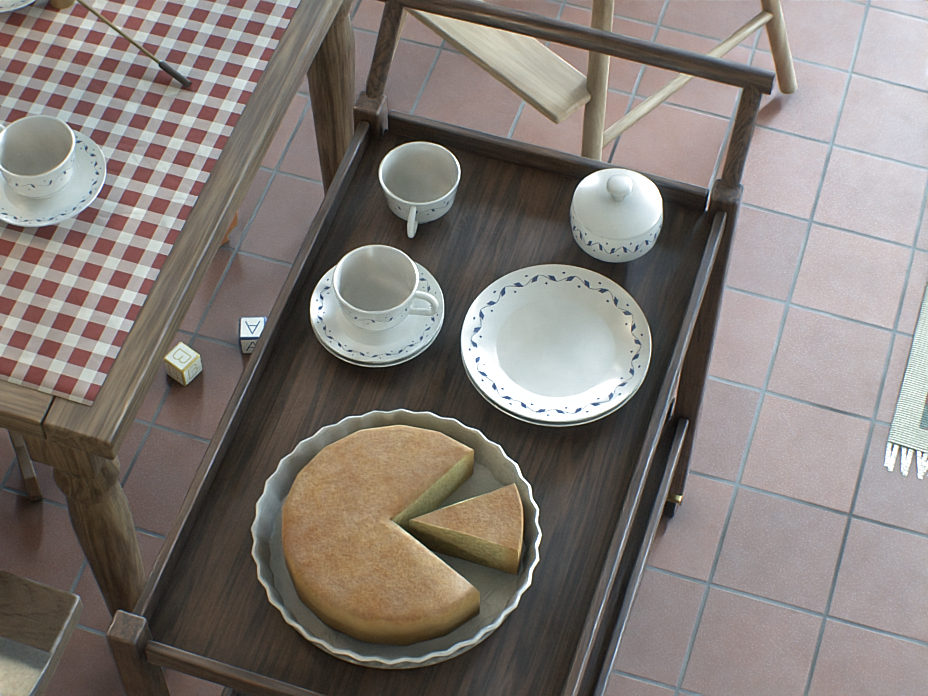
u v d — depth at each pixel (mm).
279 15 2177
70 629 2093
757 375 2791
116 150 2065
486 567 1847
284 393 1971
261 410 1959
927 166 3013
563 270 2022
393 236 2084
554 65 2732
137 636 1767
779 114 3076
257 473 1917
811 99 3094
